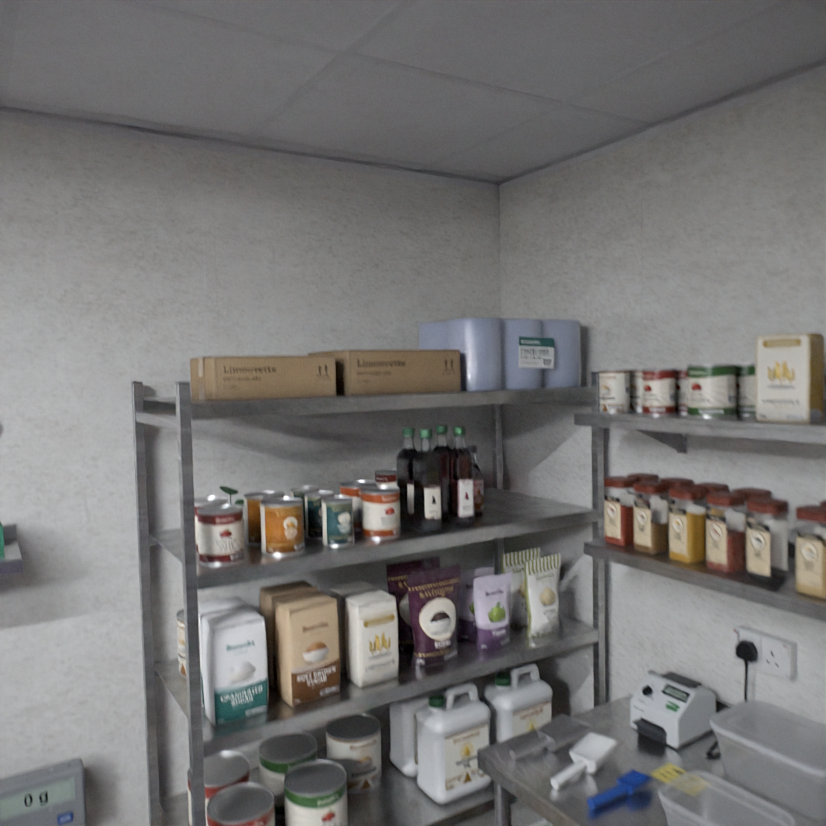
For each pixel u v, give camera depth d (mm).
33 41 1407
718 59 1554
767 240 1715
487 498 2332
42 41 1408
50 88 1636
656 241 1989
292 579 2196
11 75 1562
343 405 1675
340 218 2237
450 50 1483
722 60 1560
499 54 1508
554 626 2116
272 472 2150
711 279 1848
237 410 1544
